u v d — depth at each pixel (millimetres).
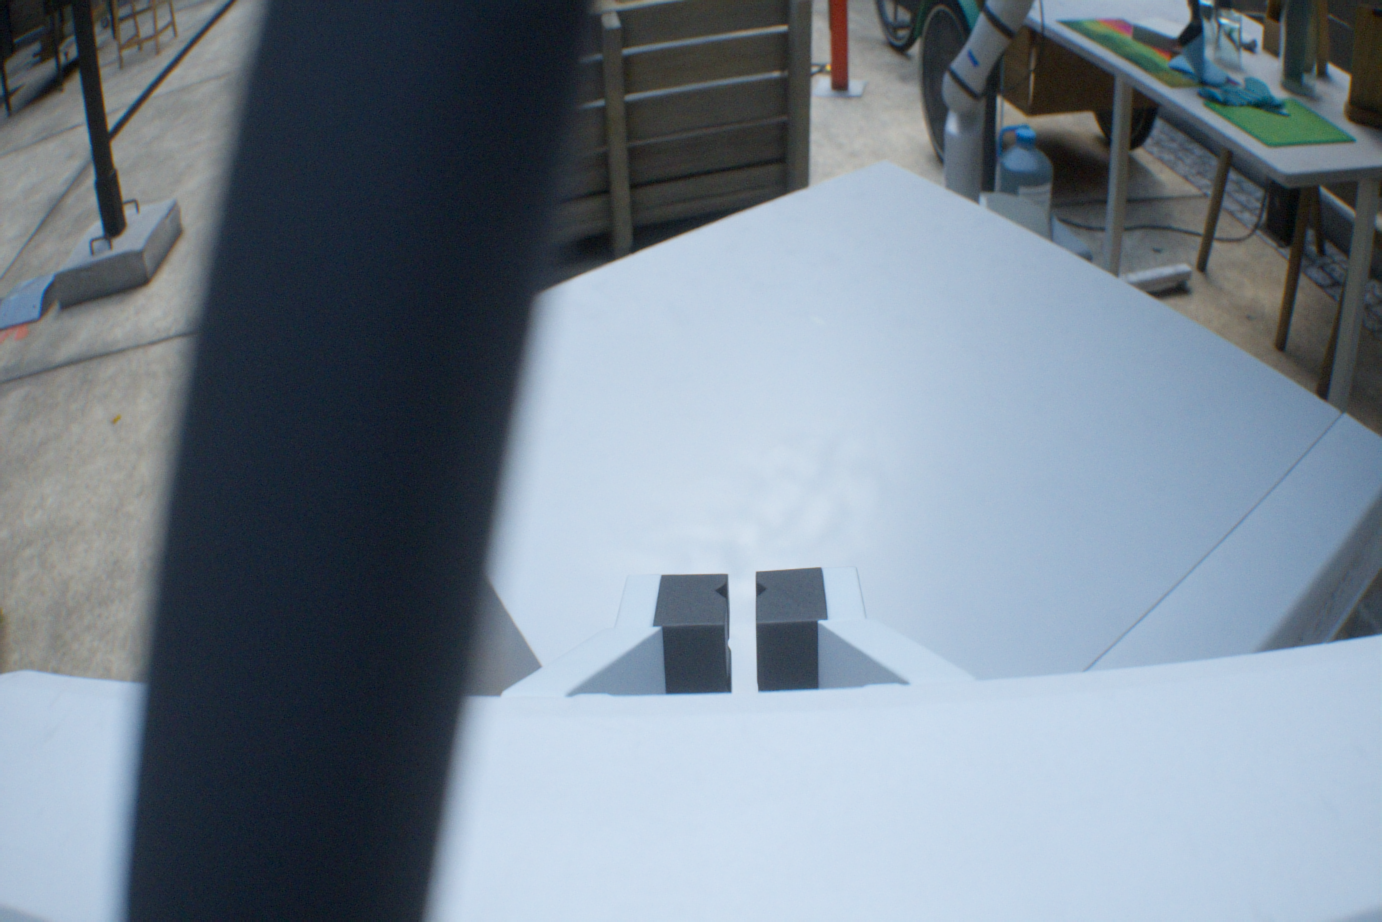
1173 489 658
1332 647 94
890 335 831
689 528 663
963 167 2389
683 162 3122
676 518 671
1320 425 701
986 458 698
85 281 3491
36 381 3061
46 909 67
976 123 2375
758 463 711
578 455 731
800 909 71
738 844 78
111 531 2355
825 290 896
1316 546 602
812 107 4312
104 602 2142
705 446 730
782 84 3077
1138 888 69
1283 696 87
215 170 4514
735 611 602
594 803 83
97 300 3518
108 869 73
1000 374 778
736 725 92
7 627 2075
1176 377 762
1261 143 1723
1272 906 64
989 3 2204
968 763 84
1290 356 2627
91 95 3389
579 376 813
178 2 9473
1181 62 2052
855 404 758
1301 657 93
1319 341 2684
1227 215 3360
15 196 4991
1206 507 641
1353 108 1853
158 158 4874
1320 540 606
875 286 896
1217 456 682
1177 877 69
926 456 704
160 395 2873
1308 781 76
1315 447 683
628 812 82
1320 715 83
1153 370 771
